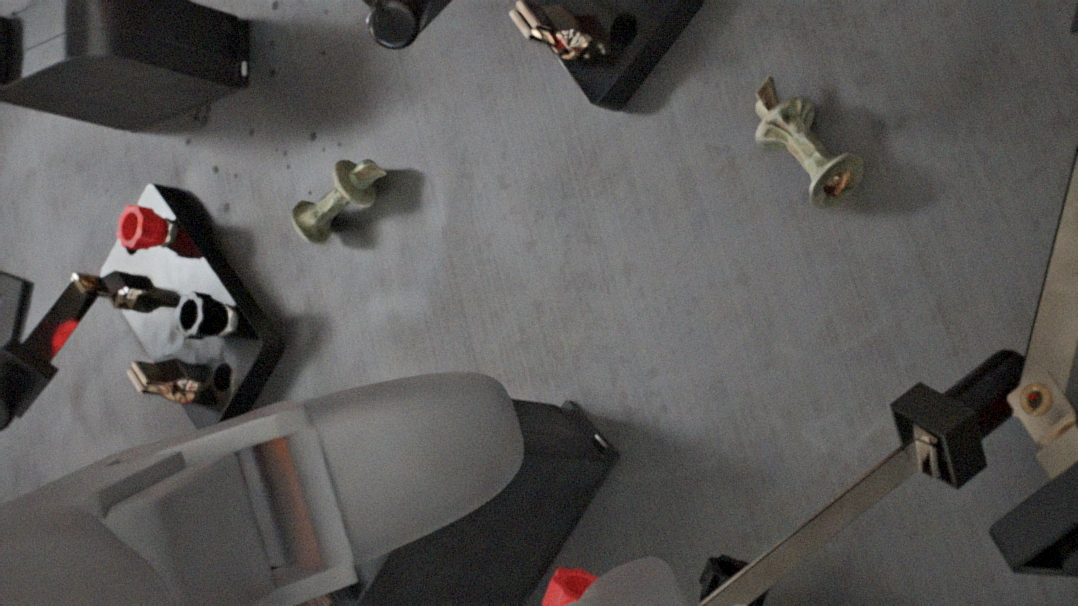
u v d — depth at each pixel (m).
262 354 0.668
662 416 0.545
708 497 0.529
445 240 0.621
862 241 0.504
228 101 0.719
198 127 0.731
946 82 0.493
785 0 0.534
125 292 0.725
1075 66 0.468
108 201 0.768
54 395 0.776
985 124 0.483
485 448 0.266
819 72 0.522
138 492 0.235
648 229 0.559
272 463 0.262
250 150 0.705
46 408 0.779
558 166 0.589
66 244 0.786
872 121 0.507
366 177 0.638
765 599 0.510
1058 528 0.401
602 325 0.566
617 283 0.564
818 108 0.521
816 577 0.500
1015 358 0.454
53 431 0.773
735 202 0.537
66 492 0.236
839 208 0.511
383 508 0.257
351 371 0.646
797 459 0.509
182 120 0.739
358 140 0.661
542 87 0.599
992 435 0.469
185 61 0.694
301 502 0.257
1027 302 0.467
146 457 0.249
